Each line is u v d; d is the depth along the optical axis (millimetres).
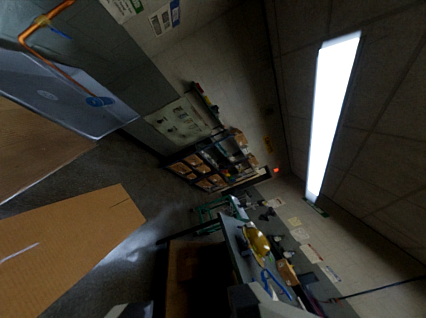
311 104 1660
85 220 892
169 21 923
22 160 288
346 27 929
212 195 3576
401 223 1760
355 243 2404
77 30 615
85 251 790
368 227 2496
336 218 2811
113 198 1162
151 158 2199
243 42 1498
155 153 2380
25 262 603
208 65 1582
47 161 325
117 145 1702
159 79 1570
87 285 713
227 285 1396
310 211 3128
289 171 4189
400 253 2107
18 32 490
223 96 1903
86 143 456
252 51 1582
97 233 898
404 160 1201
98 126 747
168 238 1200
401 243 2043
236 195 4464
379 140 1266
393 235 2072
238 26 1389
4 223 626
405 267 1988
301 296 2191
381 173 1494
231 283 1473
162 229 1389
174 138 2215
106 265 831
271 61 1715
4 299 512
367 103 1139
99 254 834
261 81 1873
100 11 580
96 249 838
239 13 1319
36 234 682
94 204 1004
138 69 1458
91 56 851
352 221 2662
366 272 2103
